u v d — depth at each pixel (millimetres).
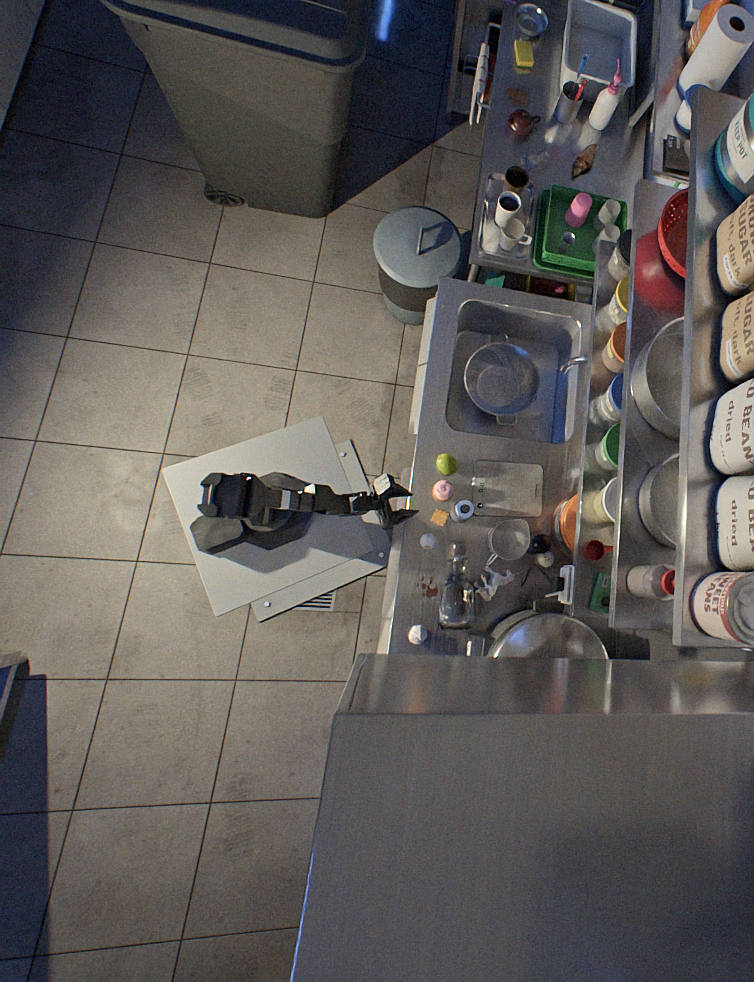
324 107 2086
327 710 2471
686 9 1803
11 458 2338
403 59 3203
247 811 2322
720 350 1115
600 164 2450
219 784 2314
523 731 589
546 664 934
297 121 2158
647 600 1333
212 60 1879
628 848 595
